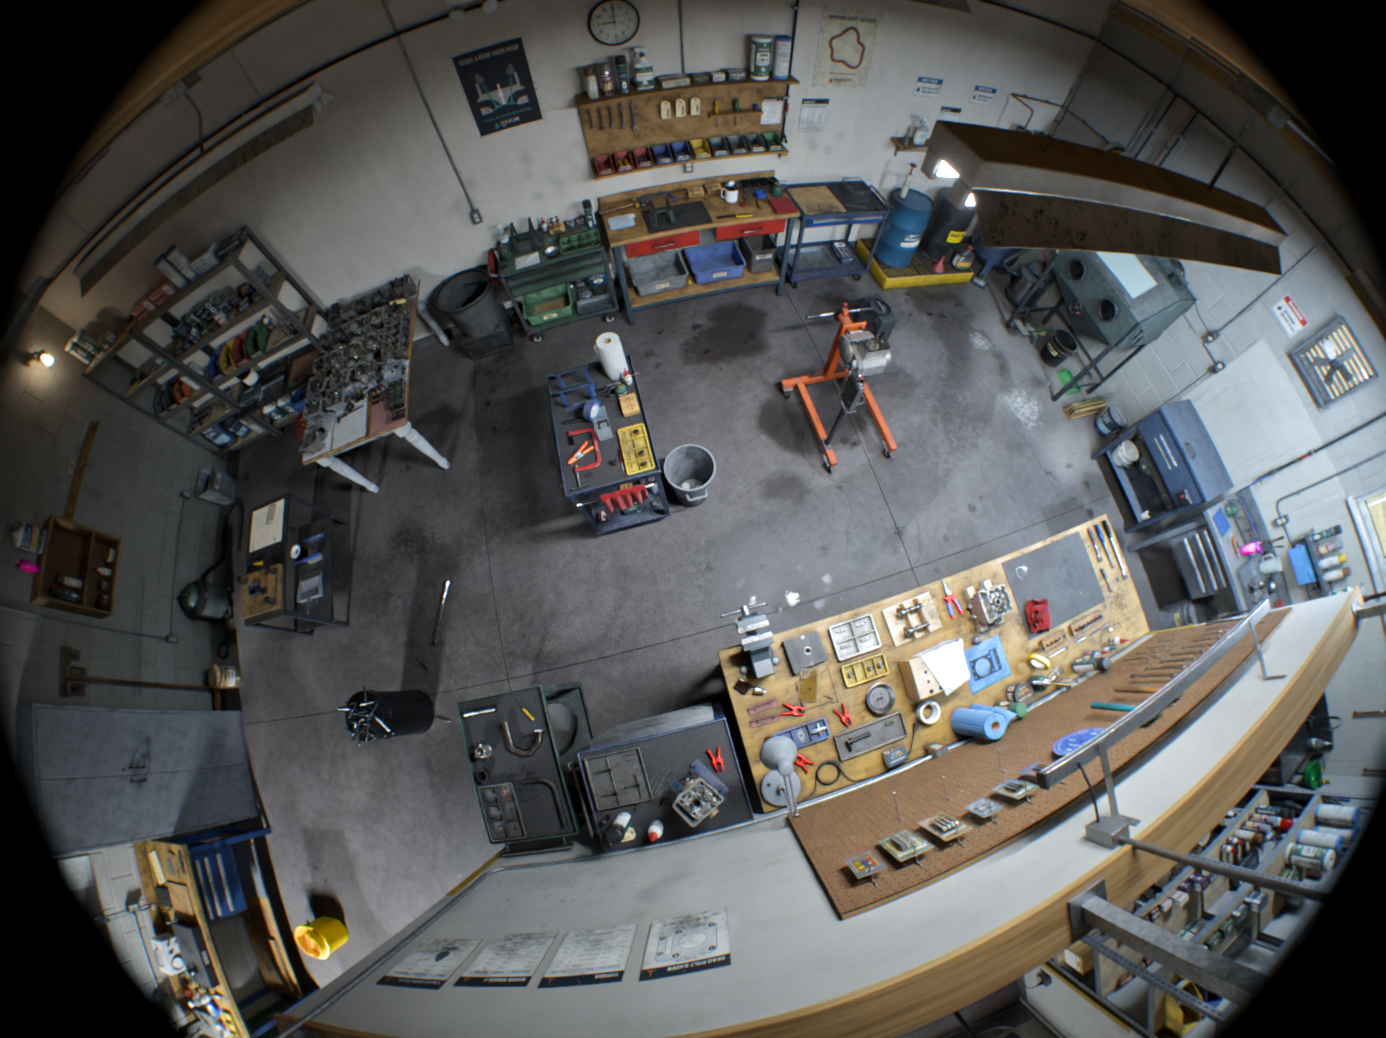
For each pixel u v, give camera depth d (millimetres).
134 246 665
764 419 3284
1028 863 728
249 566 2295
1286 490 1721
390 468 3226
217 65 916
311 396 2490
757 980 665
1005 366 3465
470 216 2641
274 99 1284
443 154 2128
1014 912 596
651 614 2854
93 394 1739
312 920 2052
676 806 1531
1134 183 406
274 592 2203
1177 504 2377
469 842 2369
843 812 1424
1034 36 1771
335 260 2470
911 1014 508
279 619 2829
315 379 2569
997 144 398
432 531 3050
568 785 2401
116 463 1988
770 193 2907
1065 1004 1386
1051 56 1906
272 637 2781
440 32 1412
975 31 1816
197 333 2102
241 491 3214
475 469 3200
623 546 2997
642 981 725
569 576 2937
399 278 2770
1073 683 1697
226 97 1100
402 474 3205
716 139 2555
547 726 1903
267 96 1245
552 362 3492
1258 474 1936
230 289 2179
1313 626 771
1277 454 1749
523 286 2887
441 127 1954
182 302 2003
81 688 1357
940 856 901
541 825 1754
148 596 2174
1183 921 1224
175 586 2480
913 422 3272
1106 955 1200
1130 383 2958
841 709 1821
